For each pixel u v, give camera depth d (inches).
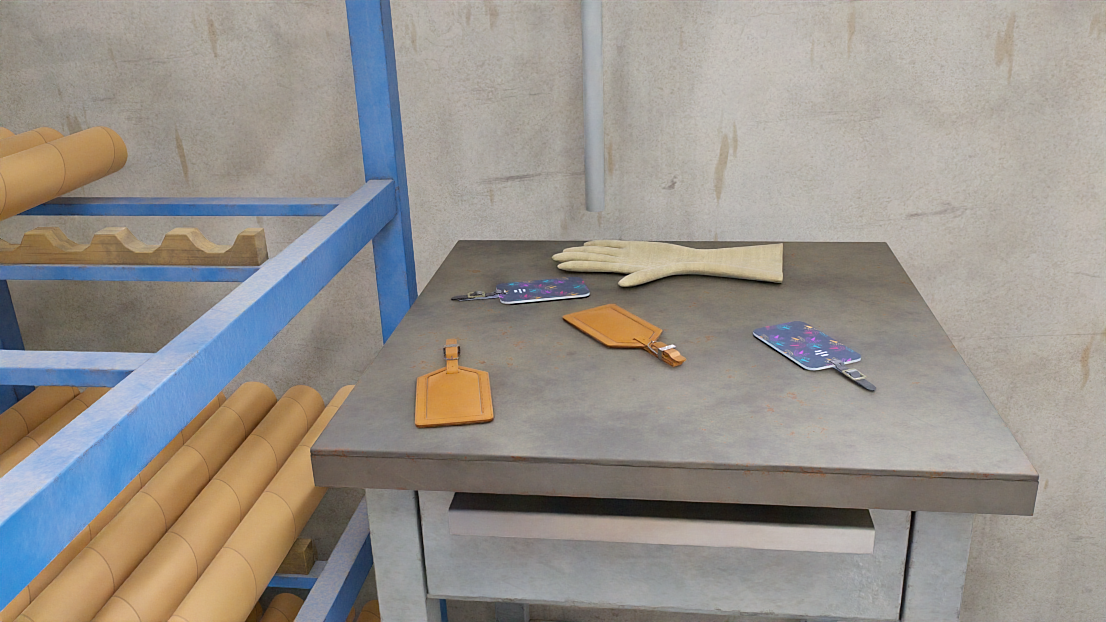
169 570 35.22
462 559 32.52
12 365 26.62
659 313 39.88
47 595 33.86
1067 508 53.32
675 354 35.08
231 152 51.72
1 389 50.71
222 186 52.53
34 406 48.22
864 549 28.82
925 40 45.20
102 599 34.98
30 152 40.07
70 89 51.55
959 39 45.00
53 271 34.95
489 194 50.75
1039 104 45.63
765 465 28.47
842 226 49.00
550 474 29.52
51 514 19.93
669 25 46.39
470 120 49.39
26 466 20.46
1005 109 45.90
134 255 34.46
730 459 28.79
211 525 38.05
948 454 28.64
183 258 34.26
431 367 35.68
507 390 33.66
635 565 31.71
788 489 28.66
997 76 45.40
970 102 45.98
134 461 22.93
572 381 34.15
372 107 42.45
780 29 45.82
